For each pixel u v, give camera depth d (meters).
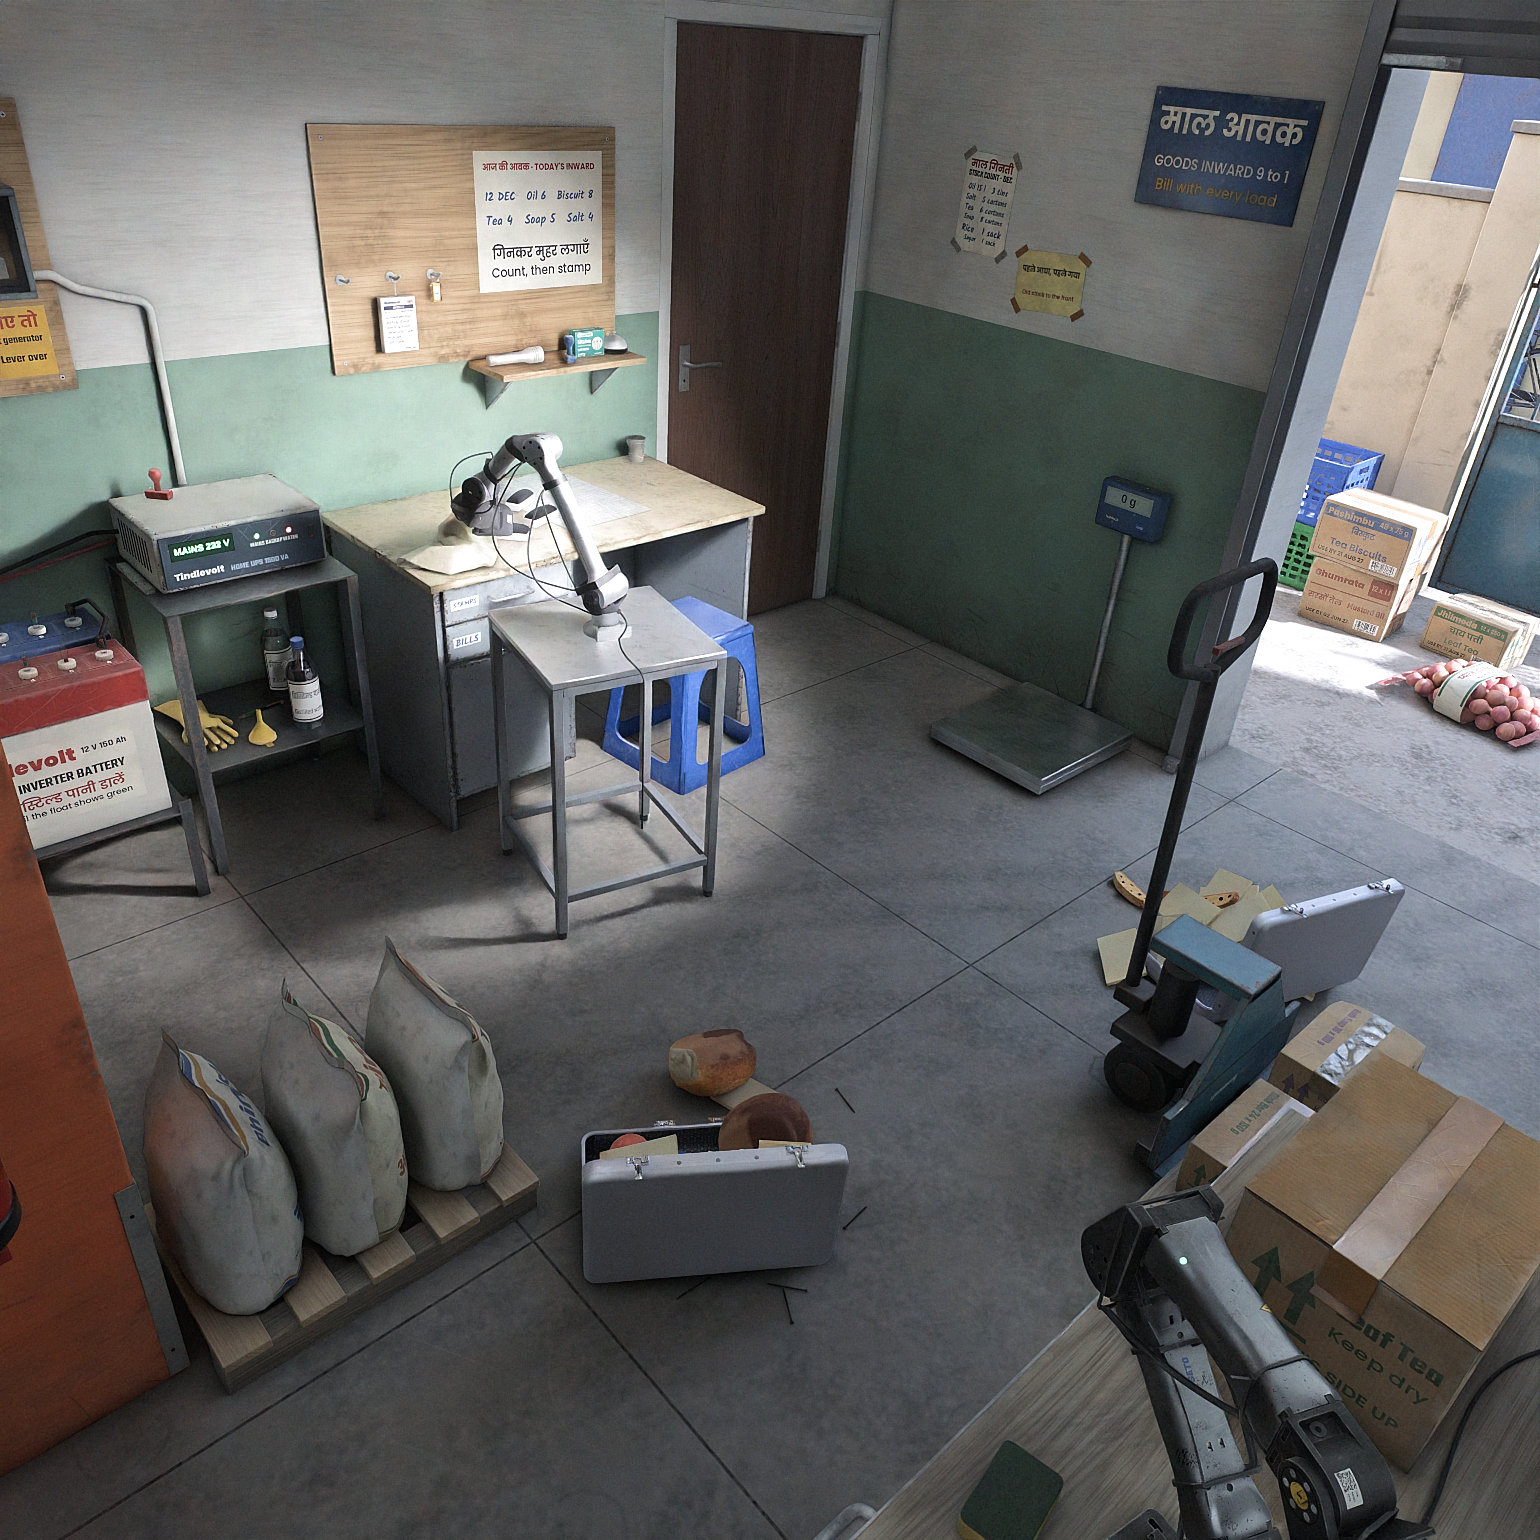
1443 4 2.844
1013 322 4.053
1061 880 3.448
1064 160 3.742
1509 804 3.986
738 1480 1.964
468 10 3.118
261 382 3.163
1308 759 4.154
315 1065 2.039
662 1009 2.887
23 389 2.797
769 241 4.106
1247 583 3.746
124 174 2.764
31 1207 1.719
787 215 4.111
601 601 2.851
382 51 3.022
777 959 3.071
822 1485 1.966
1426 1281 1.180
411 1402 2.036
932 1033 2.880
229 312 3.038
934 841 3.572
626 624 2.899
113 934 2.981
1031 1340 2.212
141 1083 2.585
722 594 3.920
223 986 2.852
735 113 3.804
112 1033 2.701
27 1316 1.793
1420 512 4.928
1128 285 3.714
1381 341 5.306
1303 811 3.860
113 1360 1.939
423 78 3.115
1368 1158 1.309
